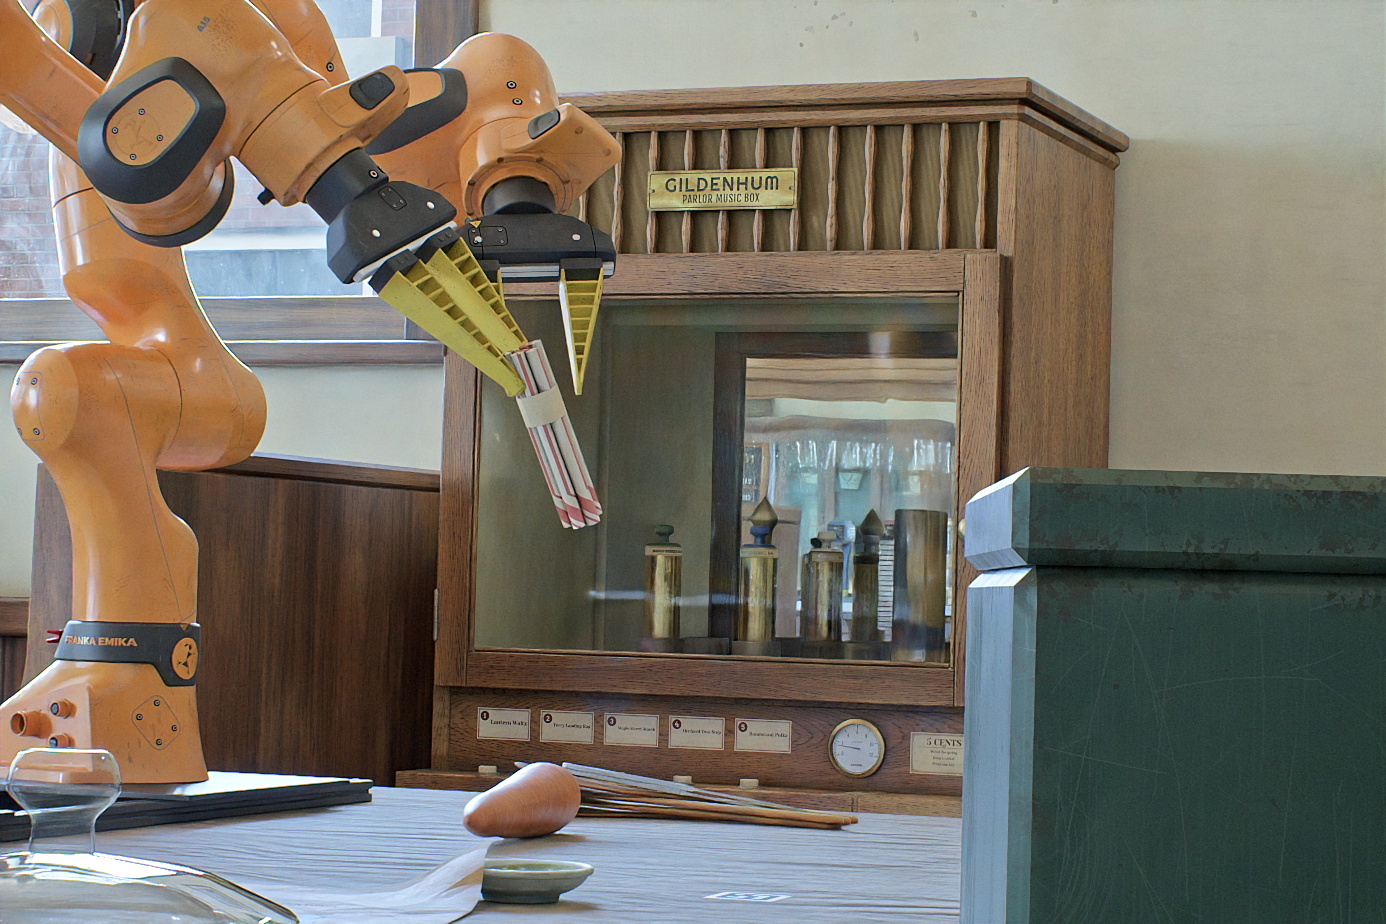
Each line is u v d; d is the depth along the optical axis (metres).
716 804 2.899
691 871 2.388
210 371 2.891
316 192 2.351
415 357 4.647
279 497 3.890
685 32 4.564
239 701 3.806
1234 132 4.264
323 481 4.004
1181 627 0.589
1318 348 4.209
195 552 2.877
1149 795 0.588
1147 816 0.588
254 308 4.917
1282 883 0.587
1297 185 4.230
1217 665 0.589
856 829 2.869
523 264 2.489
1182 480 0.591
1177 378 4.277
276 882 2.208
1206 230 4.272
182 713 2.850
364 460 4.720
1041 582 0.591
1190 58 4.291
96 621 2.848
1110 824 0.588
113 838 2.540
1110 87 4.330
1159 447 4.281
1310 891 0.587
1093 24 4.343
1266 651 0.589
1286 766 0.588
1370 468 4.176
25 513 4.932
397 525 4.182
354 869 2.325
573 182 2.552
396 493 4.179
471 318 2.377
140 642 2.825
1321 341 4.208
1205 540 0.589
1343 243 4.203
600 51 4.611
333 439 4.741
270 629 3.873
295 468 3.926
